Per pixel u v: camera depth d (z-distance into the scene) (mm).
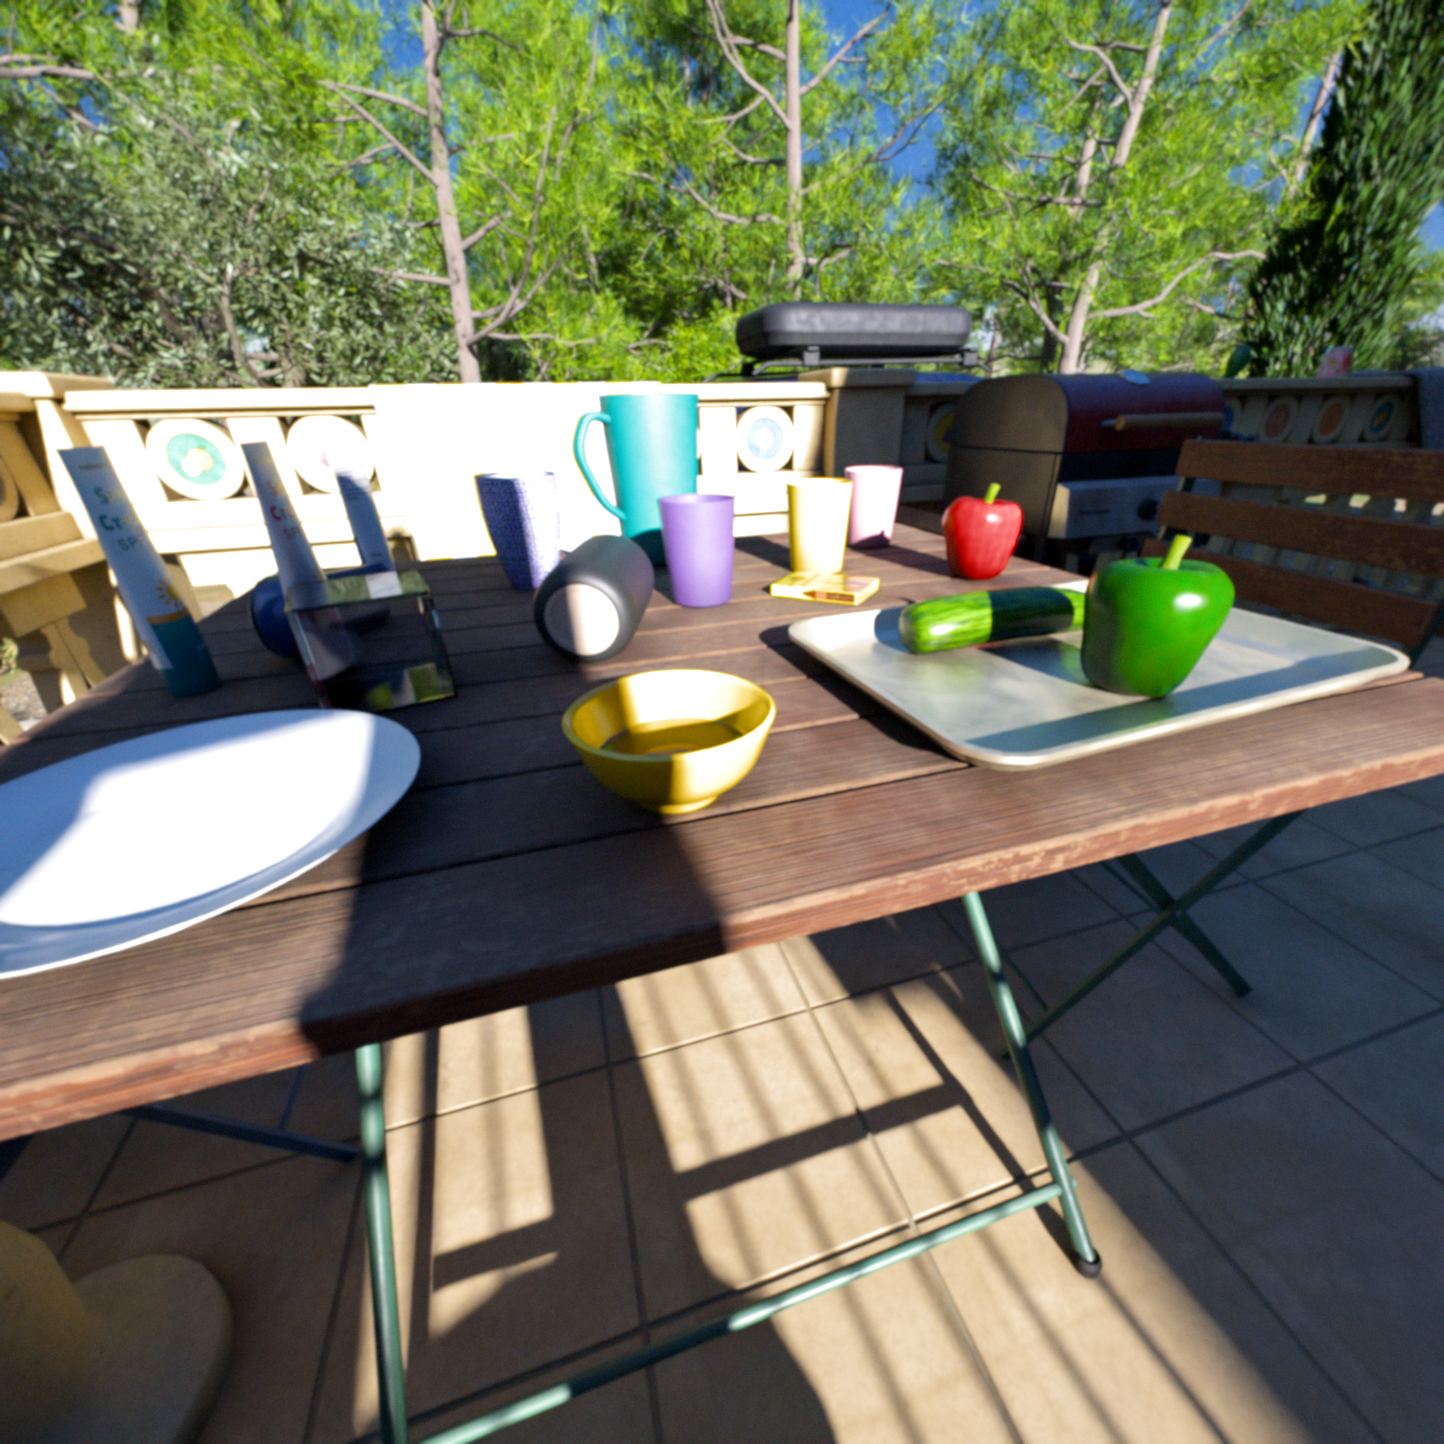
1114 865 1380
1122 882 1217
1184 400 1355
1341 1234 763
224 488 1381
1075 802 307
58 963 201
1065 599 496
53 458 1230
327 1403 650
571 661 498
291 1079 972
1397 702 400
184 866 267
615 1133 889
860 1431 625
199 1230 792
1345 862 1373
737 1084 949
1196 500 988
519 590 705
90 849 279
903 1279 733
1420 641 729
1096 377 1331
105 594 1351
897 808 306
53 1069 191
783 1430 626
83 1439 578
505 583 735
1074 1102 914
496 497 644
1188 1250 752
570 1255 760
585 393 1463
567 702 428
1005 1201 737
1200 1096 918
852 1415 635
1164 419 1274
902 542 908
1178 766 336
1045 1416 631
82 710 432
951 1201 804
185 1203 820
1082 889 1314
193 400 1269
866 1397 646
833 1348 680
